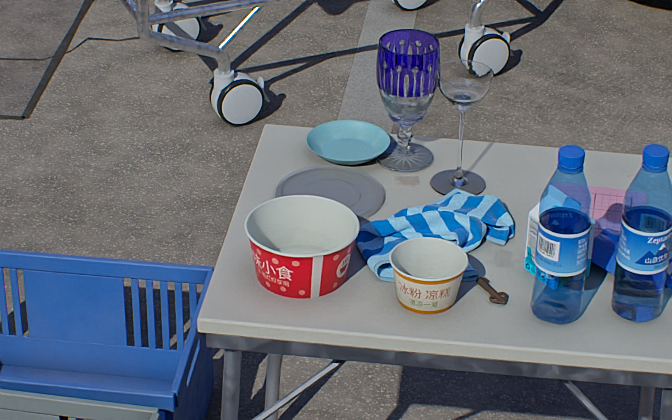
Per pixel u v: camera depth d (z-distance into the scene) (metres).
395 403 2.847
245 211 2.283
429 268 2.143
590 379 2.049
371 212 2.288
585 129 3.675
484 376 2.915
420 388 2.883
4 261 2.776
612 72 3.913
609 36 4.078
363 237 2.223
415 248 2.131
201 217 3.334
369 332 2.054
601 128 3.681
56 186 3.422
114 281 2.773
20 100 3.732
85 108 3.707
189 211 3.352
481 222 2.233
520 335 2.055
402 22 4.110
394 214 2.259
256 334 2.071
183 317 3.045
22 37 4.004
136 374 2.866
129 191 3.411
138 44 3.981
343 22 4.104
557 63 3.944
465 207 2.263
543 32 4.086
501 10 4.186
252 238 2.092
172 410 2.470
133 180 3.448
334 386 2.883
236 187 3.434
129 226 3.300
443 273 2.139
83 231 3.280
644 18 4.174
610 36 4.078
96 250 3.224
